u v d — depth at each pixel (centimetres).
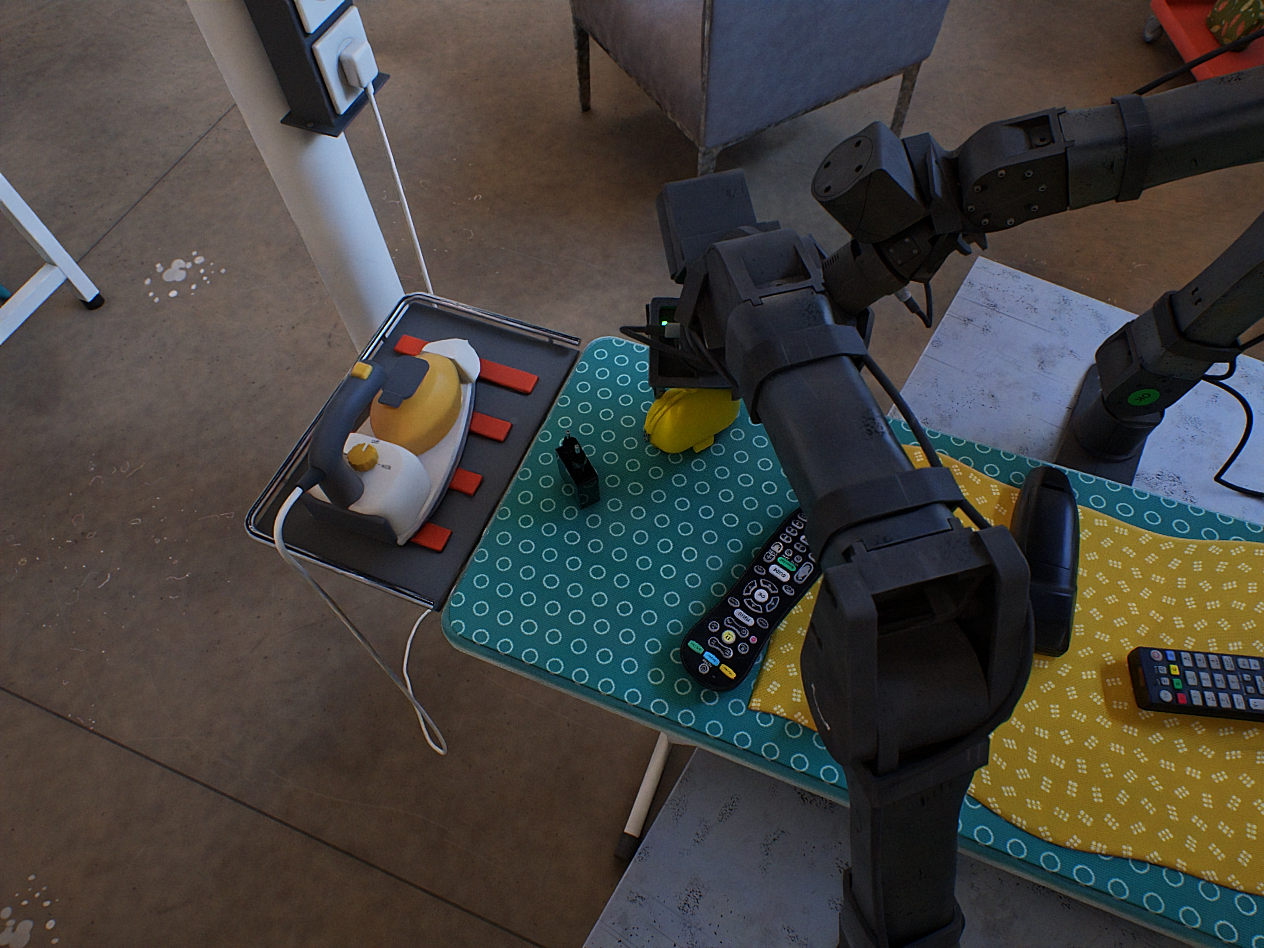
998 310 98.7
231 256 226.5
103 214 237.2
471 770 154.1
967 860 68.6
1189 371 73.8
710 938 66.4
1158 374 75.1
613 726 157.3
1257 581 73.0
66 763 157.7
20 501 188.4
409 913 142.3
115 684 165.3
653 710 69.3
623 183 235.6
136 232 232.9
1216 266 68.6
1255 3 230.2
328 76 92.4
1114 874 61.7
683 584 75.0
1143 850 62.3
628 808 149.6
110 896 145.6
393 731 158.4
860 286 69.5
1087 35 262.7
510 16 280.8
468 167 241.8
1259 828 62.9
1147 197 224.6
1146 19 265.8
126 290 221.4
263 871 146.6
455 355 84.2
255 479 189.0
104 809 153.1
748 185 233.2
